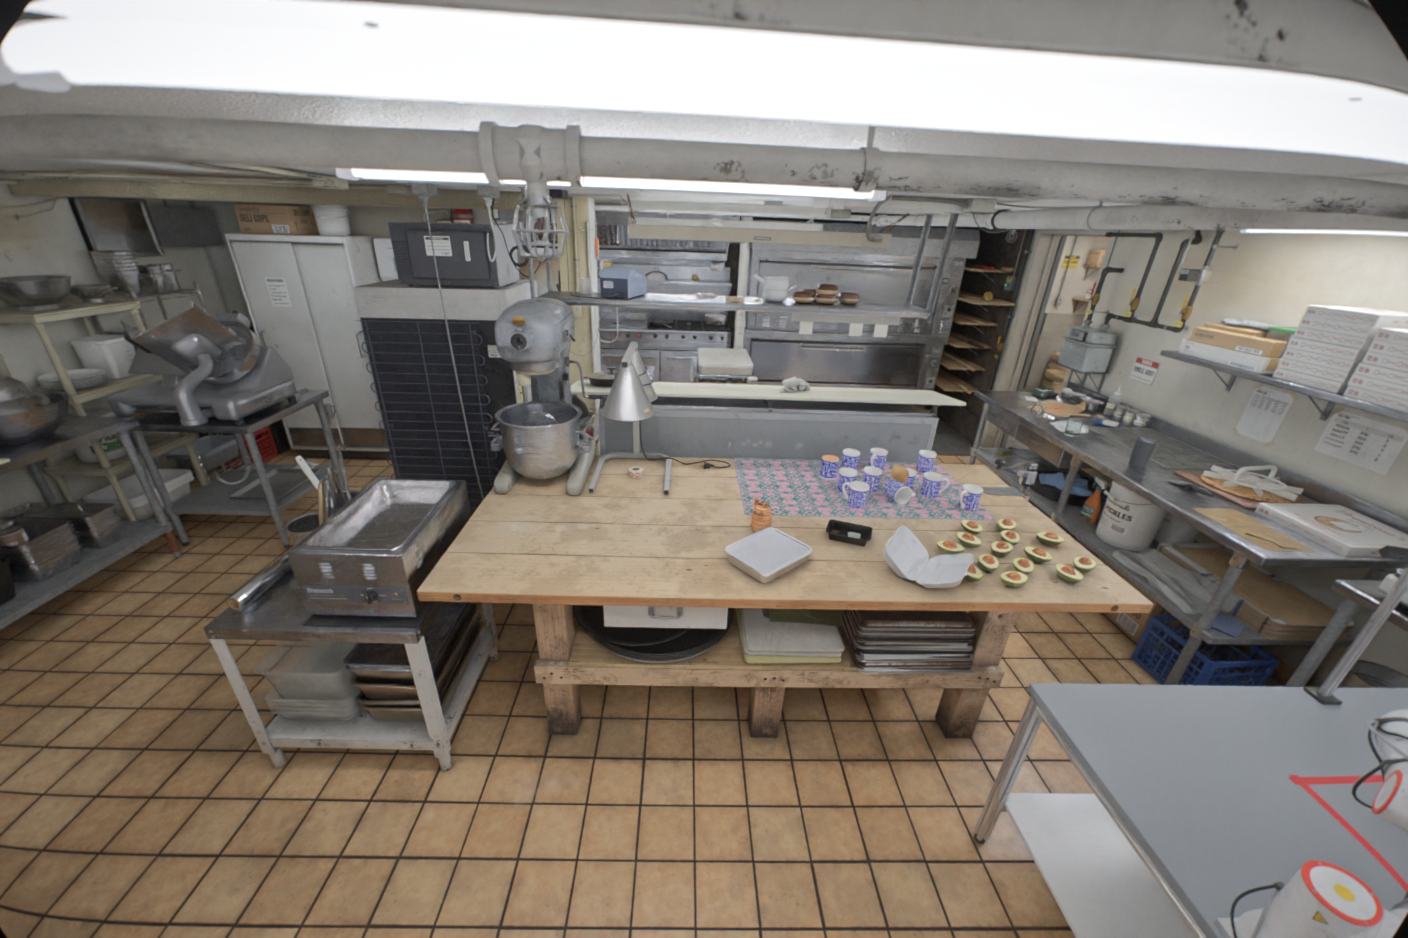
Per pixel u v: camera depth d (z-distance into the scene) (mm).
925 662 2067
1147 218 1676
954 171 760
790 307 2689
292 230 3997
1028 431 3579
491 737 2250
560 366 2469
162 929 1599
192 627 2774
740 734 2314
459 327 2722
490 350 2774
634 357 2388
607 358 5908
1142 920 1509
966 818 1999
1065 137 892
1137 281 3591
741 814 1989
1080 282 6825
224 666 1848
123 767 2062
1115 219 1803
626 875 1785
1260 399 2804
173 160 693
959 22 329
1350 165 1045
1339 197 820
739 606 1777
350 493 2227
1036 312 4852
